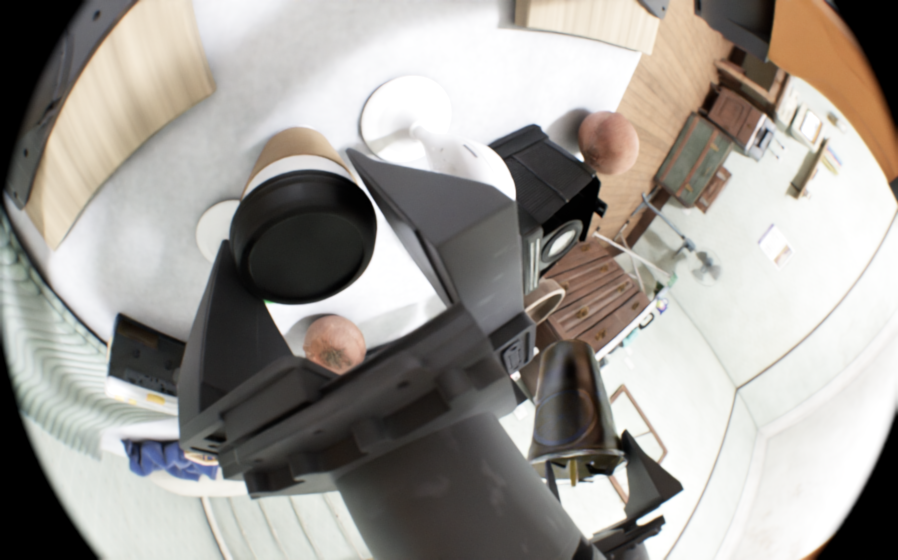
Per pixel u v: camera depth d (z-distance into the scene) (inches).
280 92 4.51
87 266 2.57
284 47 3.76
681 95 52.21
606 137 8.64
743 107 45.33
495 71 6.88
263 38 3.31
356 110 5.95
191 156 4.04
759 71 36.25
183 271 5.78
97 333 3.59
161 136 3.10
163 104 2.40
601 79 8.58
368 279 11.32
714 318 85.99
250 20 2.78
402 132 6.42
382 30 4.61
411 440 2.04
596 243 75.37
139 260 4.31
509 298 3.26
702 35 33.64
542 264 9.44
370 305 12.88
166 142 3.30
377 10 4.12
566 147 11.10
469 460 2.03
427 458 1.97
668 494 4.18
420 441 2.09
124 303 4.39
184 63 2.17
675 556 25.39
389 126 6.34
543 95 8.34
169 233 4.74
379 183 2.84
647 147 65.34
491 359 2.13
